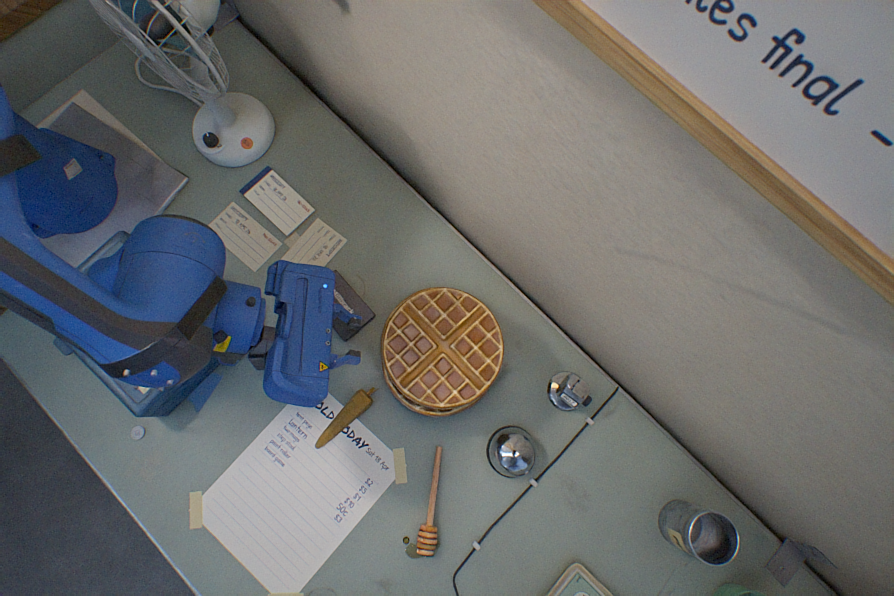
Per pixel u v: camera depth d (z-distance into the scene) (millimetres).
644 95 349
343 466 799
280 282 665
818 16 242
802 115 283
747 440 656
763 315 449
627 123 403
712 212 404
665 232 469
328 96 935
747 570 786
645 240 502
